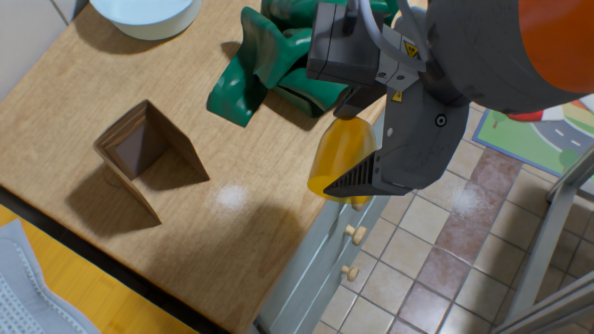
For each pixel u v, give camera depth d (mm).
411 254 1492
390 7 702
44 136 715
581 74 254
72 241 1055
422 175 372
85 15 783
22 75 759
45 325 612
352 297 1458
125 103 727
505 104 301
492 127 1613
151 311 615
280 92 691
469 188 1553
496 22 262
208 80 734
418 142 362
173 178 684
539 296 1435
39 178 693
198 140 702
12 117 727
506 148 1587
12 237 653
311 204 663
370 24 303
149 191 679
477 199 1540
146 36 736
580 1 219
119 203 675
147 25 707
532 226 1504
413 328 1422
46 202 681
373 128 750
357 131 696
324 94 650
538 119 1597
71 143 709
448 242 1499
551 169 1557
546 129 1602
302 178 676
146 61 749
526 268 1351
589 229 1494
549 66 258
